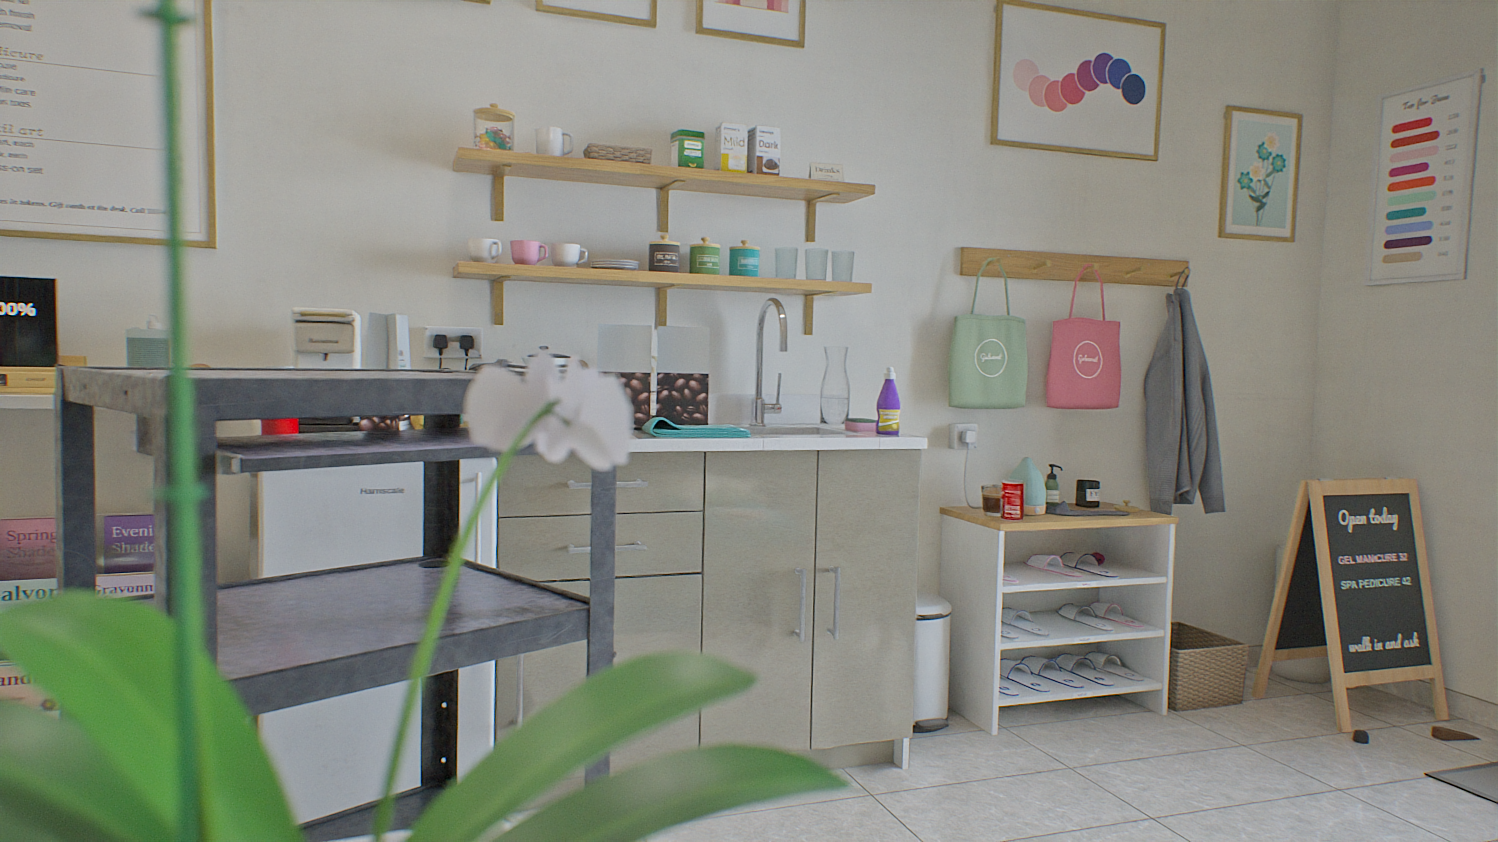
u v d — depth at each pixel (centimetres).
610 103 279.9
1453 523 327.9
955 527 315.9
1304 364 372.6
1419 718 323.6
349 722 219.6
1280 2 357.4
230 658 138.7
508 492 228.7
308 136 254.8
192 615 28.9
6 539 231.1
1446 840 240.6
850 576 259.5
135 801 32.9
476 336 267.6
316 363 236.7
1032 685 309.7
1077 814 247.0
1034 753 284.4
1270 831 241.6
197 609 29.1
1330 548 316.6
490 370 51.1
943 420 322.7
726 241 294.0
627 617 239.9
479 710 228.9
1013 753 283.9
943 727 301.2
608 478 166.4
